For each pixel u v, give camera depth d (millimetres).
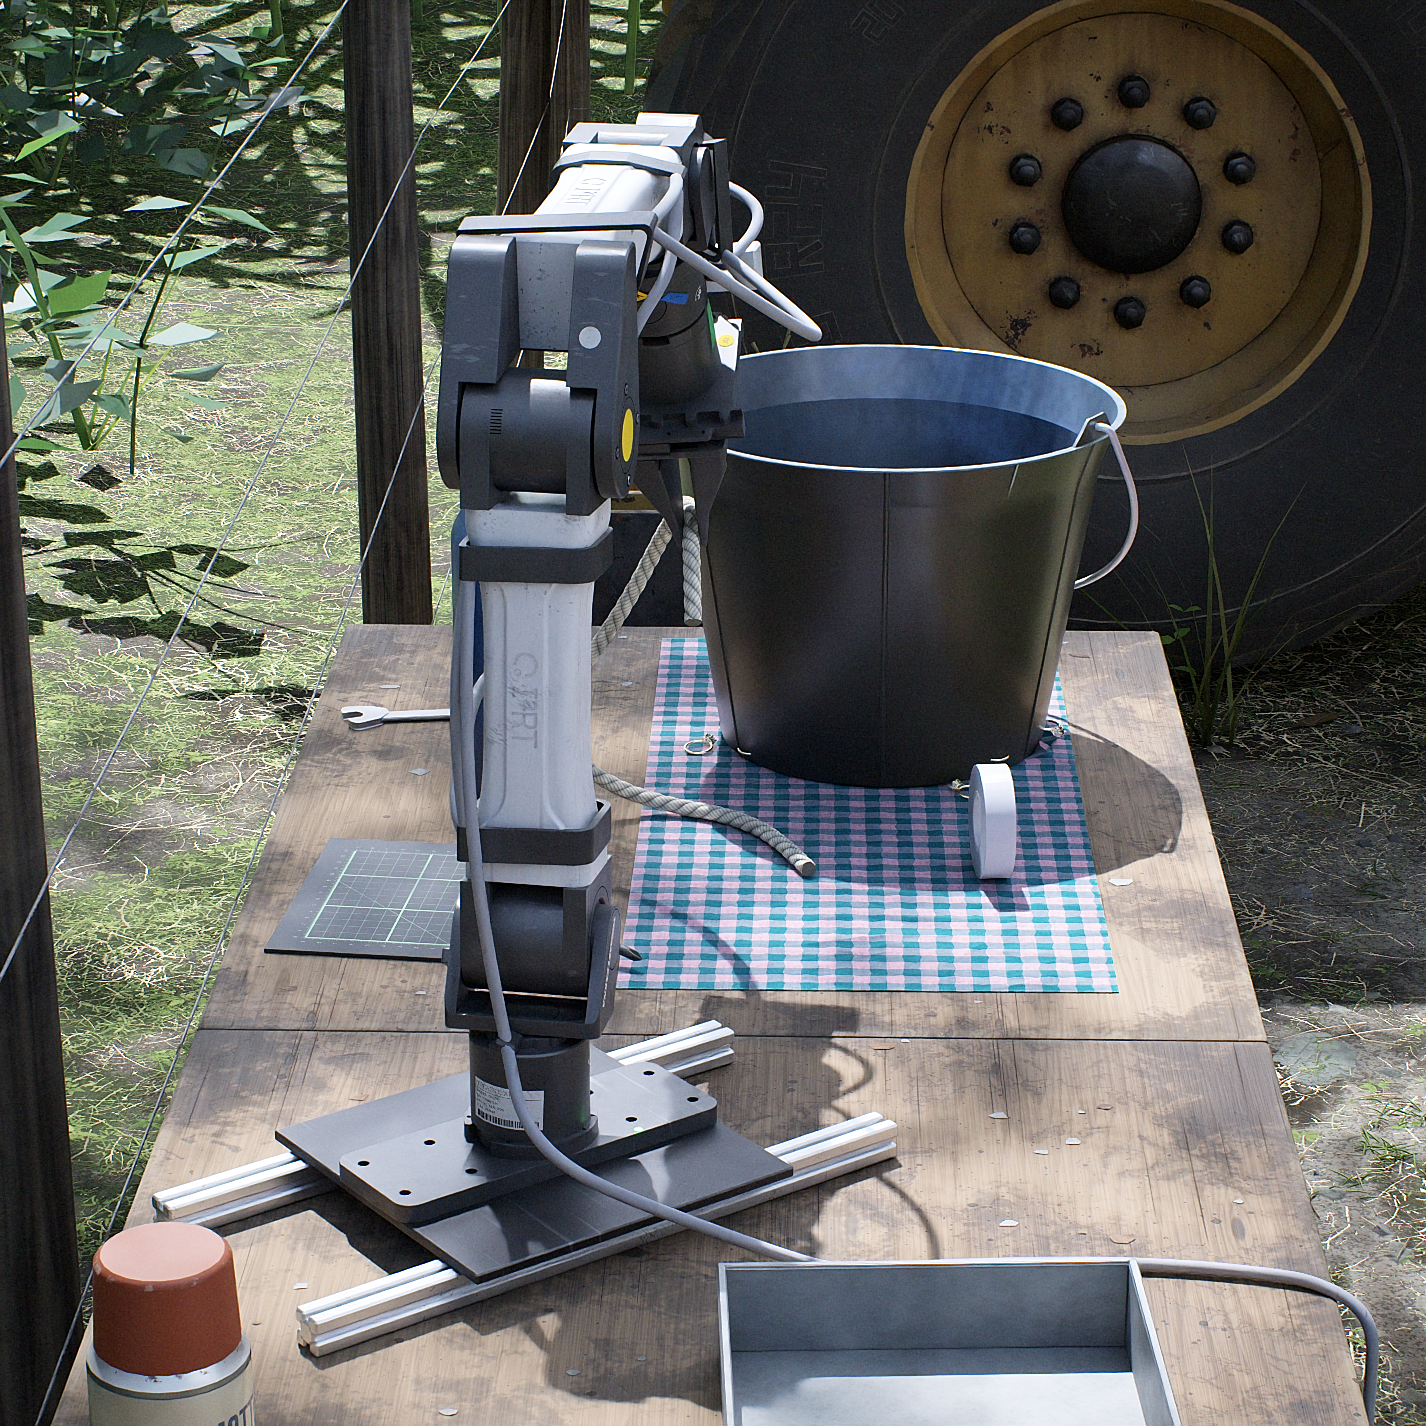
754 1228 1905
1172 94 4970
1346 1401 1742
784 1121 2021
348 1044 2113
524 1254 1824
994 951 2235
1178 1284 1849
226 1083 2065
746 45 4804
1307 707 5126
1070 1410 1730
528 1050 1886
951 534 2398
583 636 1867
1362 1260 3631
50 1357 2385
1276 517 5005
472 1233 1844
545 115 6233
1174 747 2567
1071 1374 1761
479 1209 1868
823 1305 1773
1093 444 2423
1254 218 5026
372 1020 2144
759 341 4936
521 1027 1888
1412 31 4774
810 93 4819
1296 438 4993
